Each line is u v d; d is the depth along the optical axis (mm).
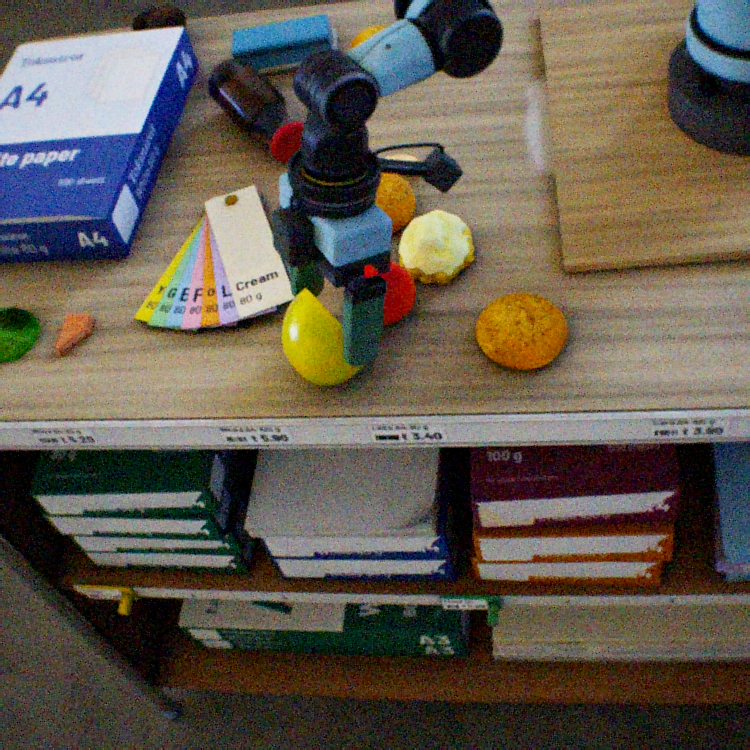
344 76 728
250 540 1327
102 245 1061
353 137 764
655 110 1042
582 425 875
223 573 1332
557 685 1538
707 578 1207
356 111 747
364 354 870
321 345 874
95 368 994
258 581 1316
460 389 902
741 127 956
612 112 1051
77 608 1411
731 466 1186
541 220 999
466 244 970
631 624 1489
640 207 969
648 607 1499
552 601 1241
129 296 1041
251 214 1056
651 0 1150
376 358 938
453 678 1576
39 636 1859
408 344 941
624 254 940
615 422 867
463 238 976
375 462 1217
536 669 1560
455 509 1272
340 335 874
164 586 1336
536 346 882
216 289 1006
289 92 1184
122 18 3000
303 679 1619
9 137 1140
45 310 1052
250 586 1314
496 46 771
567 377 889
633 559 1160
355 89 735
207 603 1605
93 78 1174
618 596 1217
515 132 1077
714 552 1224
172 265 1048
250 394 941
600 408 865
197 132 1173
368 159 816
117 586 1339
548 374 895
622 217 966
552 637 1501
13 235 1066
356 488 1201
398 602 1285
